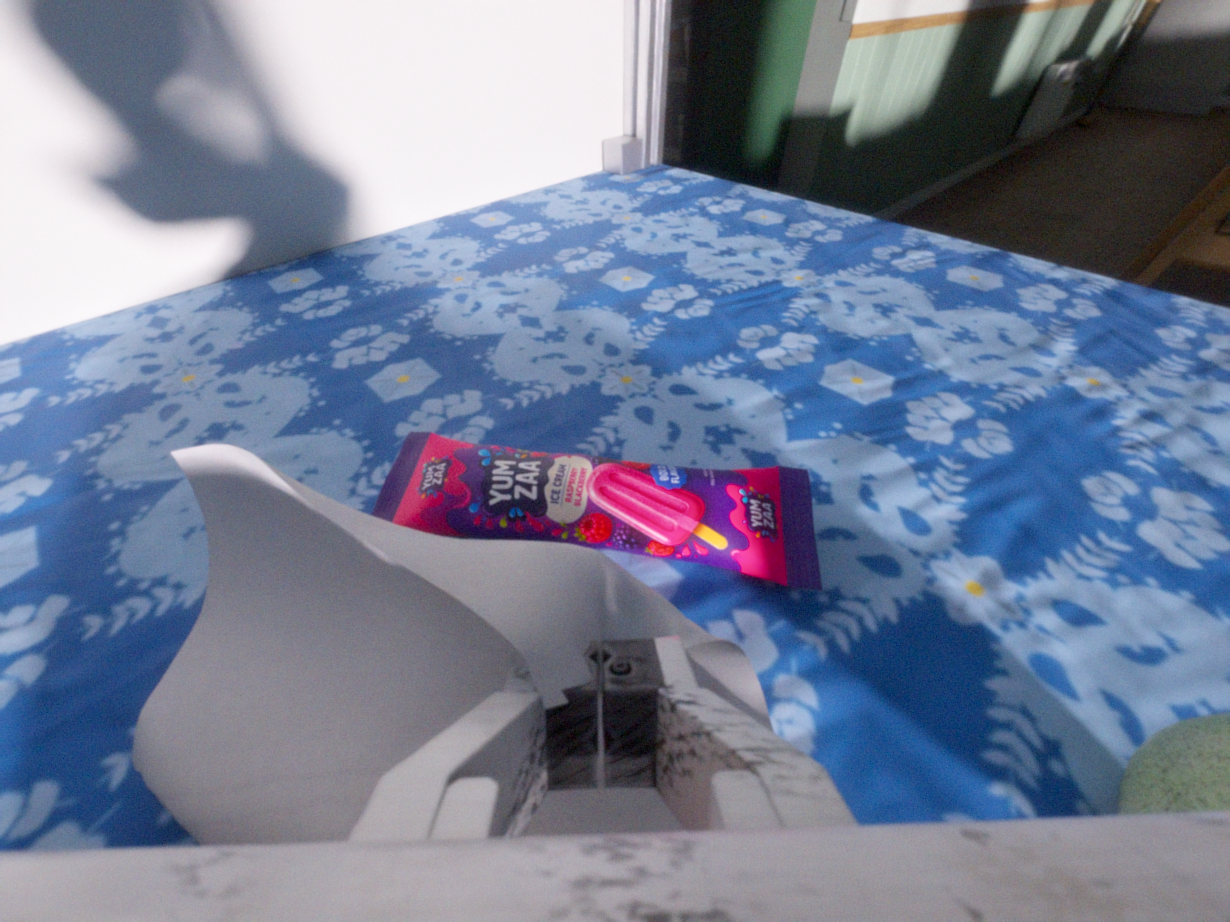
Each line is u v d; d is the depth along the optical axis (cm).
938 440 26.6
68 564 21.9
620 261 44.0
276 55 37.7
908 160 266.0
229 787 13.7
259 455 26.7
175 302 40.0
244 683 16.4
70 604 20.4
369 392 30.7
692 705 6.8
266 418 29.0
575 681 7.3
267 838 12.5
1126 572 20.6
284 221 43.7
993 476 24.6
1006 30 262.6
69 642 19.2
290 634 17.8
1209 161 368.6
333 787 12.9
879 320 35.8
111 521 23.6
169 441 27.7
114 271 37.8
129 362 33.6
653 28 54.7
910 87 225.2
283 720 15.1
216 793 13.7
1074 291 38.5
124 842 14.7
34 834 14.8
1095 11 345.9
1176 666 17.8
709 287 40.1
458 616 16.9
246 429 28.3
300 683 16.3
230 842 12.8
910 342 33.6
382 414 29.1
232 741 14.7
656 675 7.5
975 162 343.5
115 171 35.1
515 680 7.4
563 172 60.9
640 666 7.8
